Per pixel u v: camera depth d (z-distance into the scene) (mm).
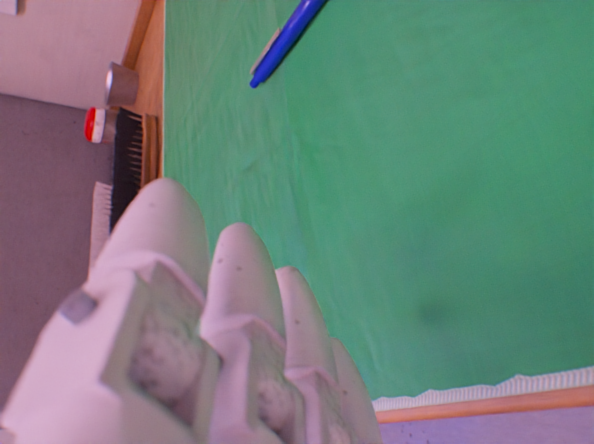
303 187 228
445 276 146
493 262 131
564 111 117
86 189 833
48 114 853
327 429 70
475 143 140
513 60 131
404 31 174
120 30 733
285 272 106
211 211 349
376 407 168
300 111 240
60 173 821
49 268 751
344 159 201
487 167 136
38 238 760
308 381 80
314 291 210
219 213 333
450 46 153
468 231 140
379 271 174
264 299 72
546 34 123
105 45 758
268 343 69
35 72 794
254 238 87
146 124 549
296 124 241
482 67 140
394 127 174
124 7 694
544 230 118
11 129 808
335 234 201
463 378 136
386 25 184
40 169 806
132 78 720
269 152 269
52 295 737
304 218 224
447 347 142
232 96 334
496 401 126
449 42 153
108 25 721
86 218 812
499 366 126
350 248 191
